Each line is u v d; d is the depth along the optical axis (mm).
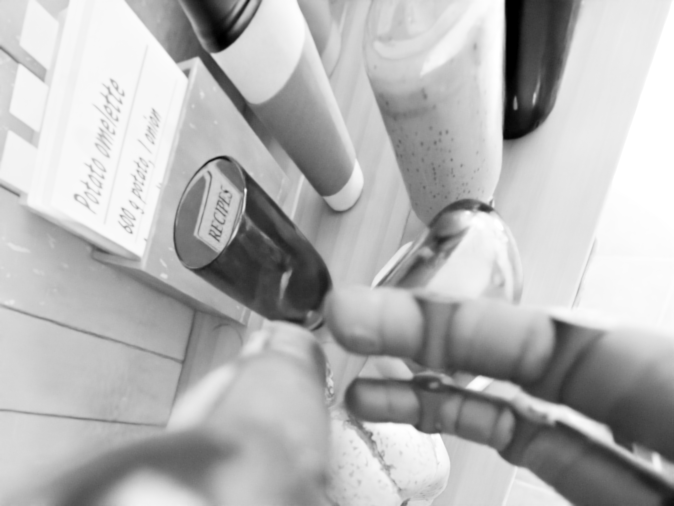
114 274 218
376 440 93
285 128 151
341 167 178
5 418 191
